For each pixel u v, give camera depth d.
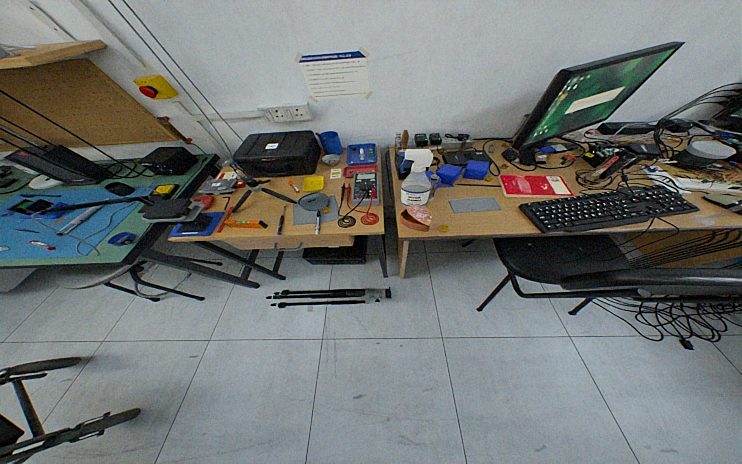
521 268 0.812
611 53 0.647
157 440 0.870
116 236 0.658
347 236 0.703
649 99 0.782
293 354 1.039
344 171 0.813
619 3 0.547
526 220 0.620
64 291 1.355
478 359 0.977
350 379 0.960
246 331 1.124
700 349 0.946
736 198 0.584
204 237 0.660
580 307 1.005
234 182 0.804
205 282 1.330
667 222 0.580
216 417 0.905
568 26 0.588
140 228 0.692
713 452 0.753
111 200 0.633
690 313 1.041
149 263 1.453
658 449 0.766
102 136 0.888
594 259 0.802
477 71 0.689
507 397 0.885
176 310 1.224
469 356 0.986
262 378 0.984
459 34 0.601
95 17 0.551
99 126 0.844
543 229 0.579
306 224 0.667
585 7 0.553
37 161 0.774
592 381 0.900
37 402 0.982
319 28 0.585
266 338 1.095
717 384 0.868
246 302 1.227
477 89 0.741
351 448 0.819
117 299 1.294
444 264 1.301
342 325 1.111
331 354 1.029
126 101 0.753
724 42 0.625
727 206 0.595
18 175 0.968
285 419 0.886
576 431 0.809
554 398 0.873
